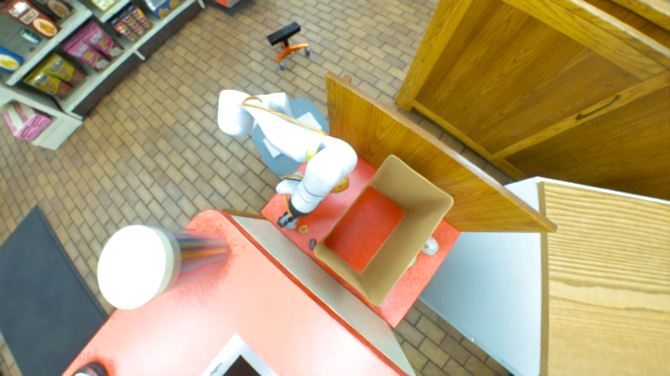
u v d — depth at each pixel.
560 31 0.550
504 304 0.562
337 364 0.326
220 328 0.352
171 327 0.356
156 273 0.216
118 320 0.365
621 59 0.495
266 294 0.362
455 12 0.719
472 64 0.832
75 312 1.242
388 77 1.526
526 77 0.718
